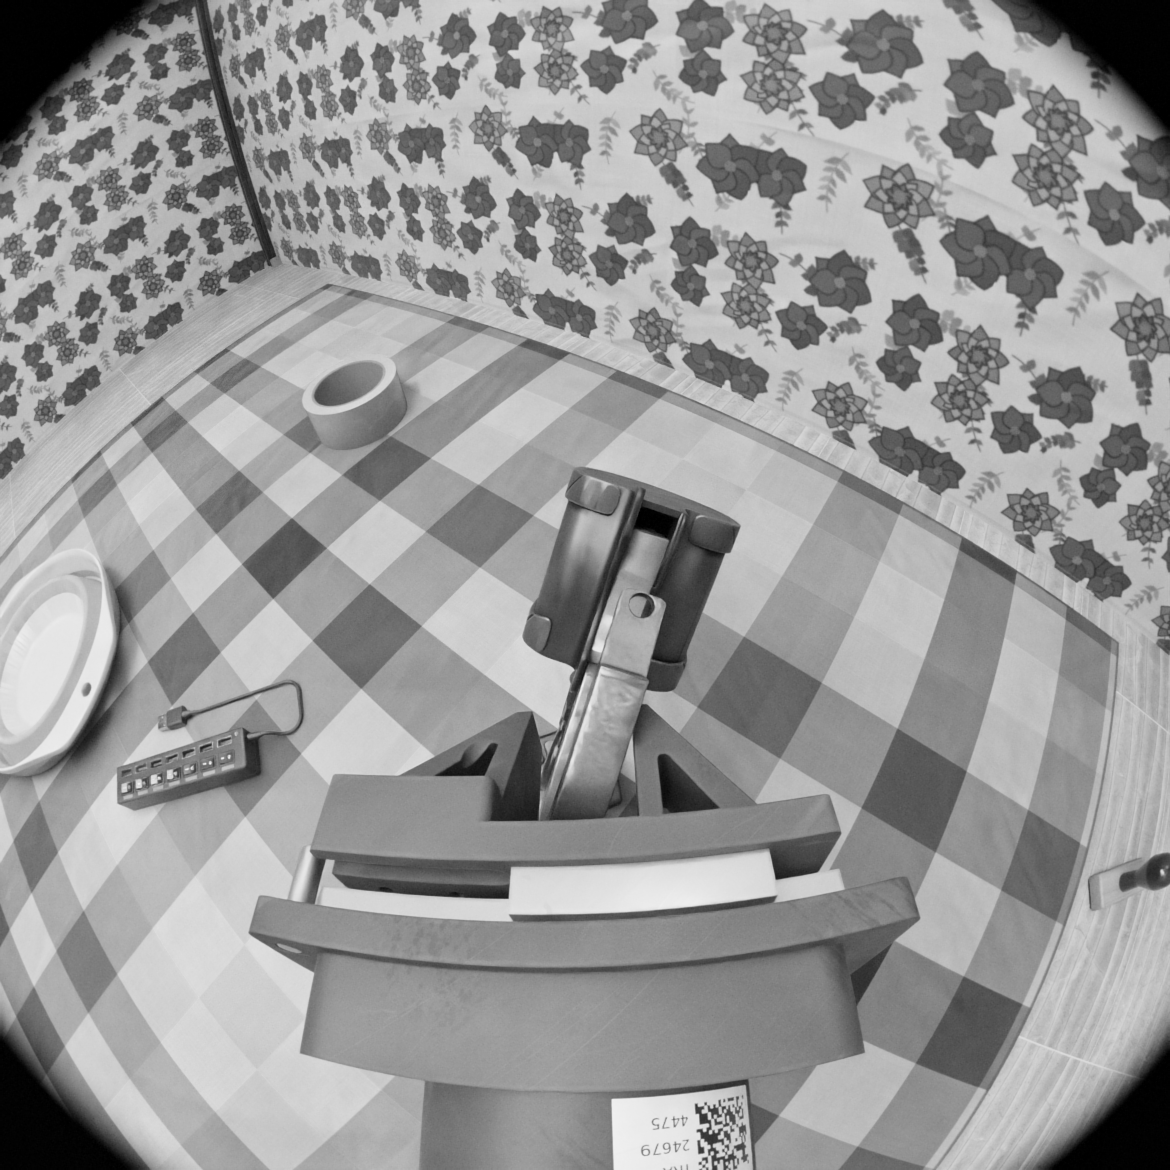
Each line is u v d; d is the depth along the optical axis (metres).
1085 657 0.345
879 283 0.351
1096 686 0.328
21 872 0.252
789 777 0.319
